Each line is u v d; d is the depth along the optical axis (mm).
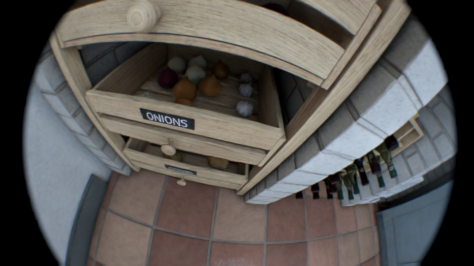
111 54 242
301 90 307
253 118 427
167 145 258
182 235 440
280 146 276
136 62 314
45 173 141
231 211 544
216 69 459
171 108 207
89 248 259
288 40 114
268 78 412
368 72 122
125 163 452
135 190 471
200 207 521
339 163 232
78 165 274
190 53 486
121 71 266
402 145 364
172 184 540
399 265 317
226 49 131
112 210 392
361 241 564
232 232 494
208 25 108
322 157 218
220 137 261
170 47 459
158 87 402
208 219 502
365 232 607
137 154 375
